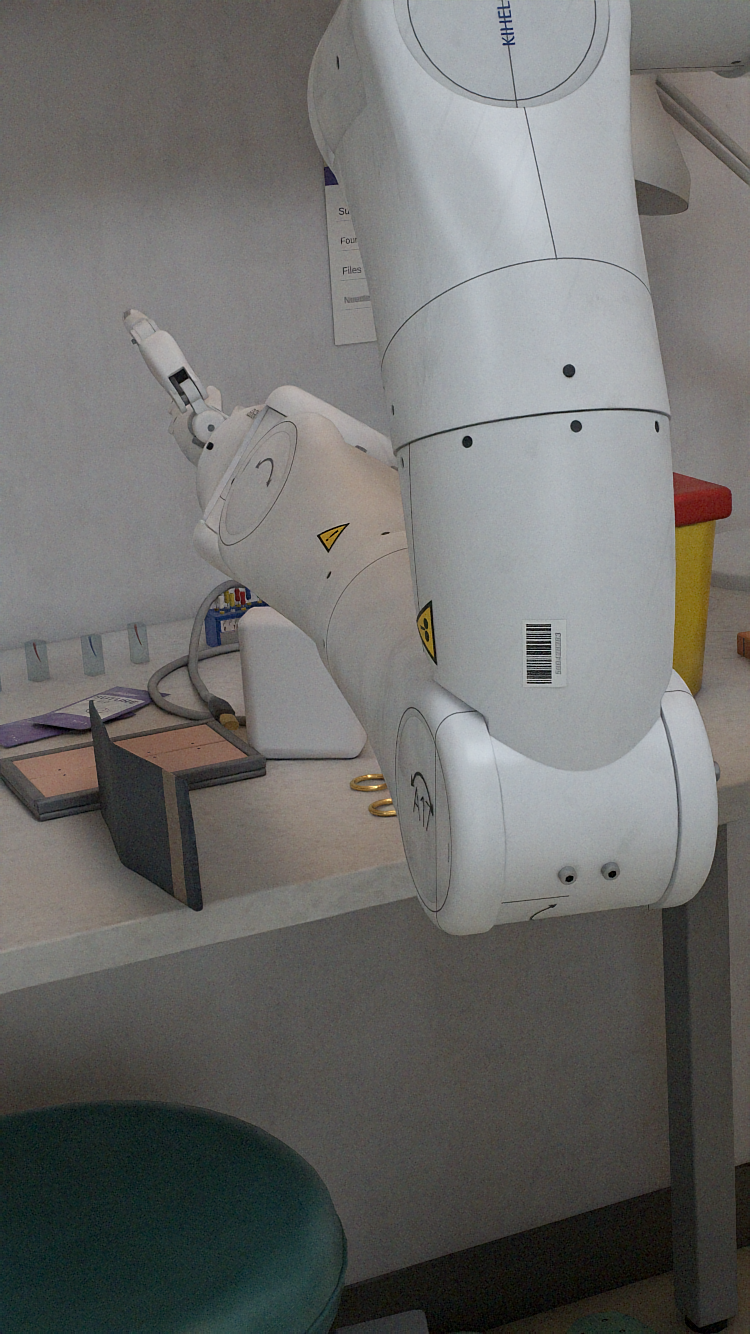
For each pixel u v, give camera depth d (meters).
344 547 0.900
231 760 1.347
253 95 1.681
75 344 1.668
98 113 1.635
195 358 1.711
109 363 1.683
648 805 0.700
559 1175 2.045
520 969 1.973
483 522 0.678
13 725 1.487
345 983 1.900
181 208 1.678
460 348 0.679
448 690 0.702
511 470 0.673
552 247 0.680
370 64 0.698
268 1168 1.379
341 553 0.898
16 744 1.450
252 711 1.374
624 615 0.685
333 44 0.738
